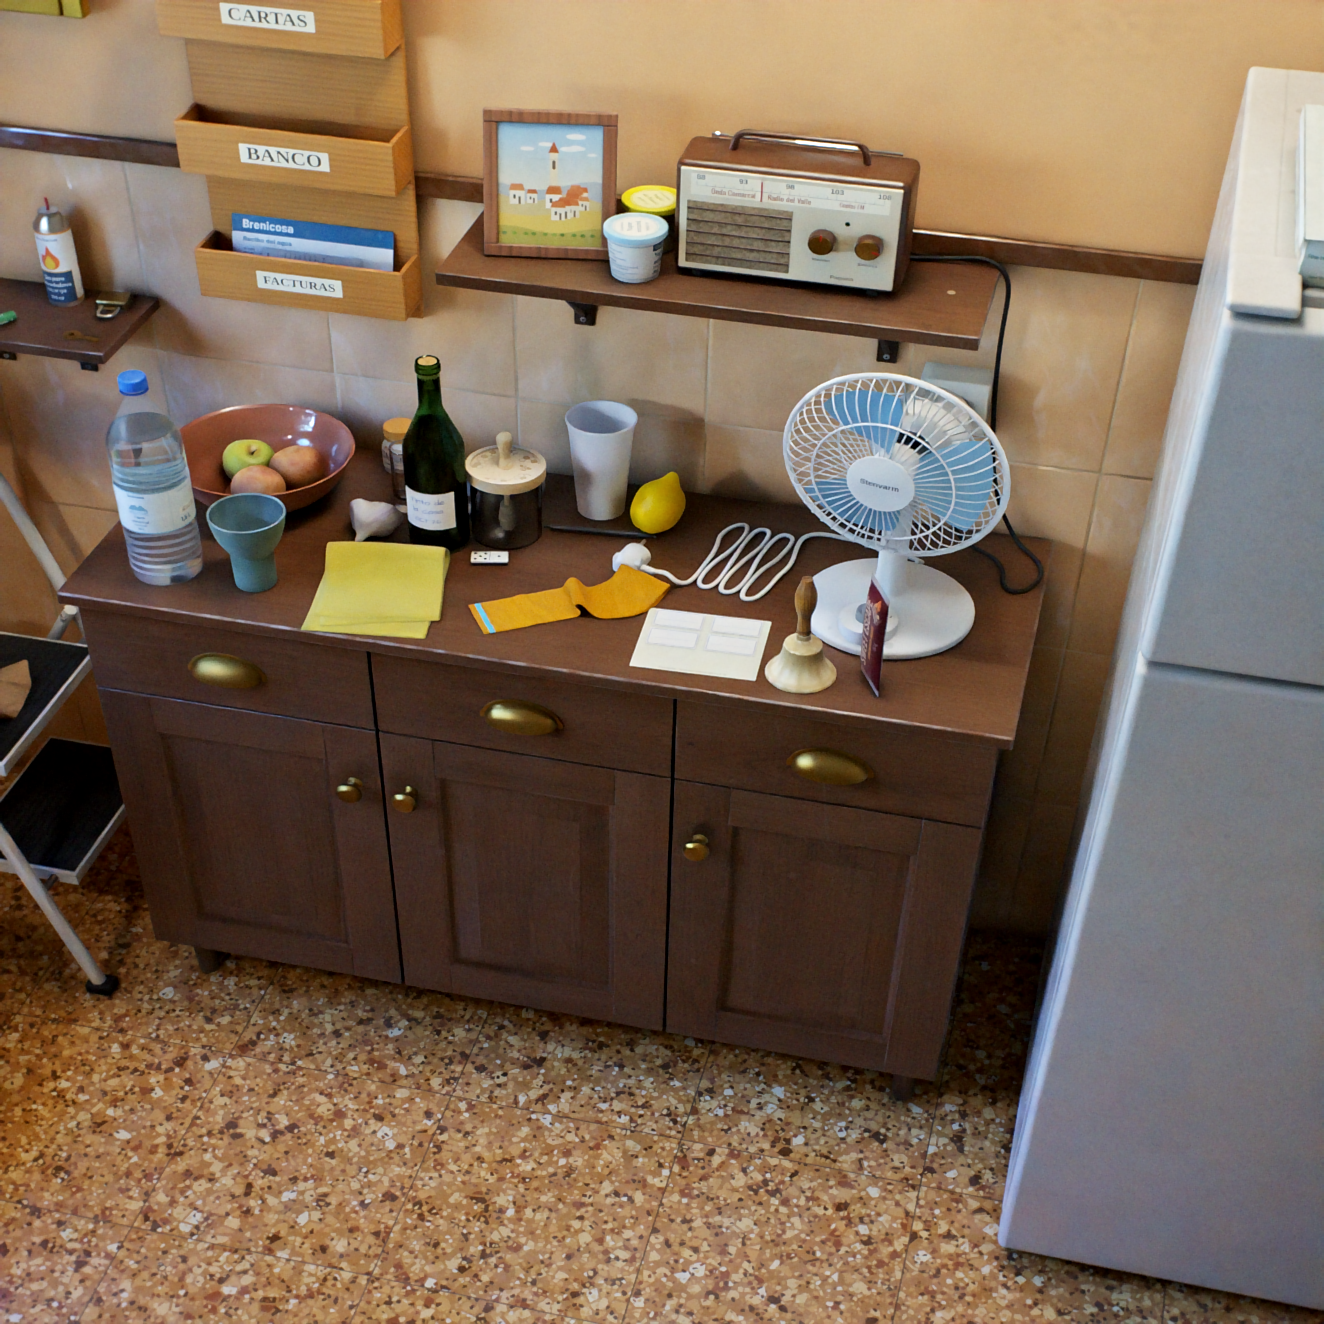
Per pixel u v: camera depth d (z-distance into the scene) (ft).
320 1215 9.264
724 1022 9.497
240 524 8.467
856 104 7.779
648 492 8.752
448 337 8.944
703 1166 9.511
